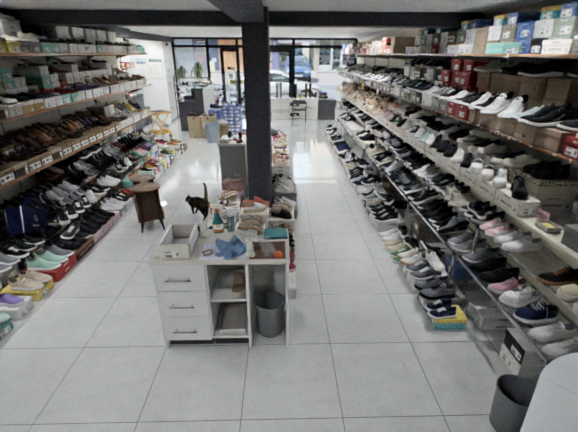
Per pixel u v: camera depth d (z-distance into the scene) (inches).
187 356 101.82
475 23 152.84
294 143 342.43
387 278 137.45
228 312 112.39
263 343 106.46
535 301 93.24
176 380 94.35
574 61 114.76
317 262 147.79
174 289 95.63
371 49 286.77
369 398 89.62
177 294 96.28
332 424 83.31
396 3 139.13
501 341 107.53
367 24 168.50
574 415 53.03
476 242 123.05
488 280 107.41
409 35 268.67
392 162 207.59
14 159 152.15
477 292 129.65
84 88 202.64
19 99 151.33
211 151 313.59
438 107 168.54
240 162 206.91
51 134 180.62
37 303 123.07
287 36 417.76
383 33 332.14
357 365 99.08
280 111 460.72
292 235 157.00
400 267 143.48
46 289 127.60
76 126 203.58
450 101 154.02
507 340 98.31
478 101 132.93
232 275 109.52
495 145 130.23
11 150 161.94
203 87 386.47
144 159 254.76
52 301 124.08
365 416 85.17
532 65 117.64
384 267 144.50
